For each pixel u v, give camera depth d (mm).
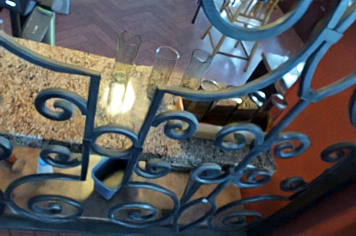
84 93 737
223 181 765
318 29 398
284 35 4510
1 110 619
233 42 3704
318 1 4378
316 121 977
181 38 3314
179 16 3695
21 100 655
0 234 1156
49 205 822
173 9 3781
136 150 602
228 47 3558
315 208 914
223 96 489
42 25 1091
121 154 619
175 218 949
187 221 1125
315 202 884
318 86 996
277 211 1024
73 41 2608
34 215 884
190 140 749
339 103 893
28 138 604
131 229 1039
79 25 2813
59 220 913
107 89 775
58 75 749
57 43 2513
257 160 782
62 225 968
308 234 922
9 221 920
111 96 762
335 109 905
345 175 773
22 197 976
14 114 623
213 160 729
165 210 1118
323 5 4246
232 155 763
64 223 975
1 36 373
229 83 3000
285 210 983
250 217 1263
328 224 853
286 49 4147
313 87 1019
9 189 717
